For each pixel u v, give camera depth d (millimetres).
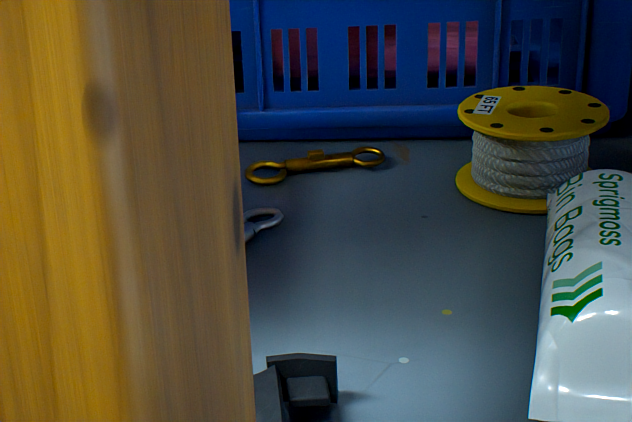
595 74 611
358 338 457
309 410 414
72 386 120
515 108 574
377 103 652
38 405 123
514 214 550
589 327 368
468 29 675
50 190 110
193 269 147
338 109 654
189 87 144
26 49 104
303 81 656
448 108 637
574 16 605
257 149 670
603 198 443
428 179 601
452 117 638
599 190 450
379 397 417
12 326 119
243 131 679
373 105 653
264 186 616
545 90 585
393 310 475
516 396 408
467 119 557
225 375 177
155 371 122
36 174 110
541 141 539
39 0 102
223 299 175
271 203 593
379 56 639
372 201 582
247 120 668
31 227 113
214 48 167
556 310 382
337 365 440
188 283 143
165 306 127
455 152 633
